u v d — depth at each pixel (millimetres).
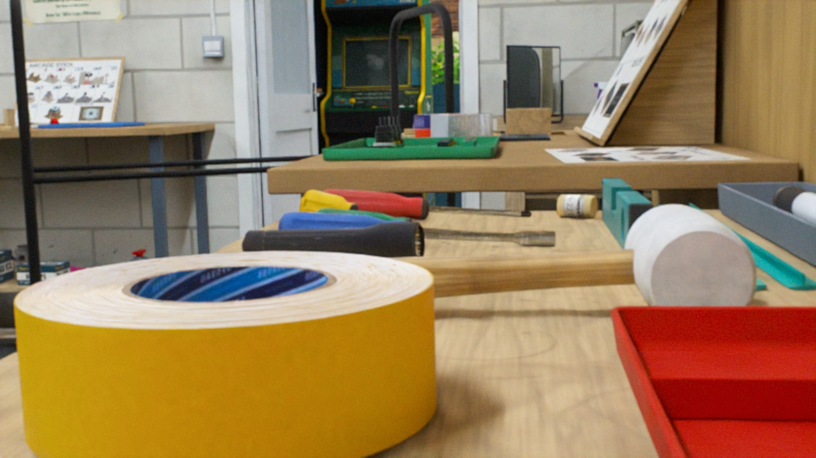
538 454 319
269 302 324
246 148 4186
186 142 4228
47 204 4333
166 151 4242
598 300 558
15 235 4369
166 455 295
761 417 335
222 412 293
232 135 4201
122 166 3086
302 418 301
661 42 1428
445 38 2912
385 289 343
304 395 300
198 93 4193
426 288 343
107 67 4160
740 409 335
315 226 760
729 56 1454
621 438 332
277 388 296
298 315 303
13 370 436
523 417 356
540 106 3834
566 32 3992
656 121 1501
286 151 4638
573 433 338
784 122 1156
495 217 960
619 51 3979
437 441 333
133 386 294
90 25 4205
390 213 941
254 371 294
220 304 322
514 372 415
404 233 682
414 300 331
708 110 1490
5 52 4263
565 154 1287
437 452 323
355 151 1251
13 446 338
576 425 346
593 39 3984
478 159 1231
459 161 1200
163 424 294
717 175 1084
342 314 304
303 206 891
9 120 3833
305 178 1135
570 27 3987
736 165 1080
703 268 464
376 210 938
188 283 392
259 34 4253
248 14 4158
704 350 428
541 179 1105
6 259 3983
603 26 3973
